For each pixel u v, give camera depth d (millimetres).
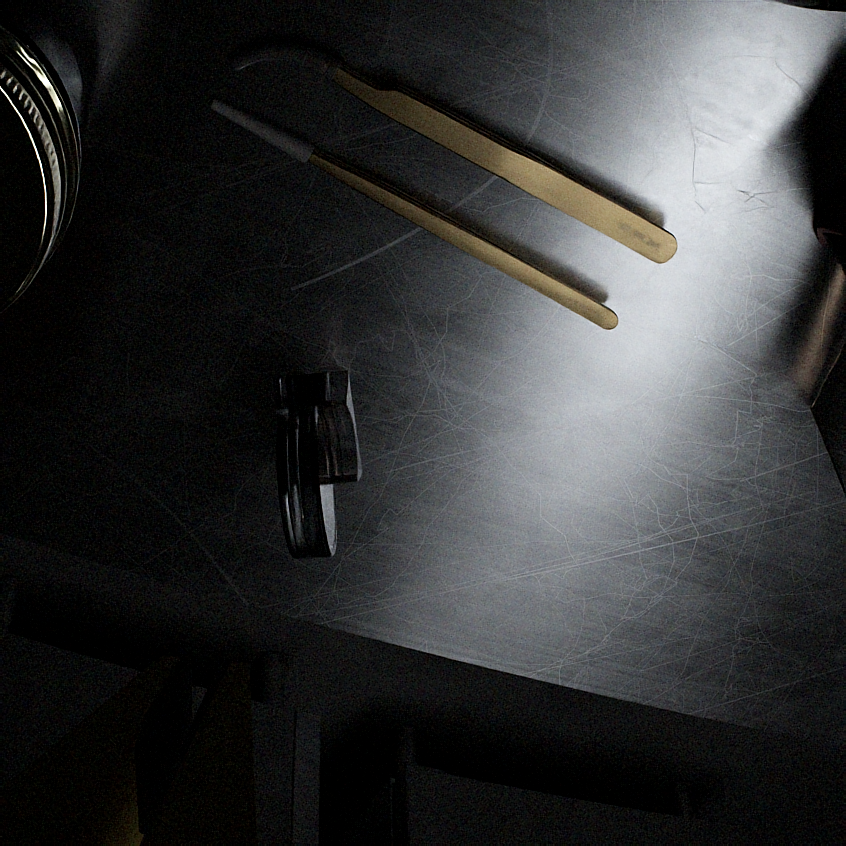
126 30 295
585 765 2099
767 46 306
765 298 362
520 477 405
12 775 1400
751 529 429
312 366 370
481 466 401
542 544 427
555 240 345
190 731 157
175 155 320
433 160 326
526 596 445
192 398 376
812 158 330
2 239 256
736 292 360
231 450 391
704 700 497
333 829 2204
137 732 153
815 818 2313
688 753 2098
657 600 451
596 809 1875
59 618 1771
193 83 306
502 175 321
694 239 347
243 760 146
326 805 2144
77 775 135
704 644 471
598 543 428
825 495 419
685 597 451
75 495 401
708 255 350
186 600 1754
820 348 375
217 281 348
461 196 334
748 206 340
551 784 2134
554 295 348
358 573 432
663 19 301
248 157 322
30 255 258
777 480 413
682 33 303
